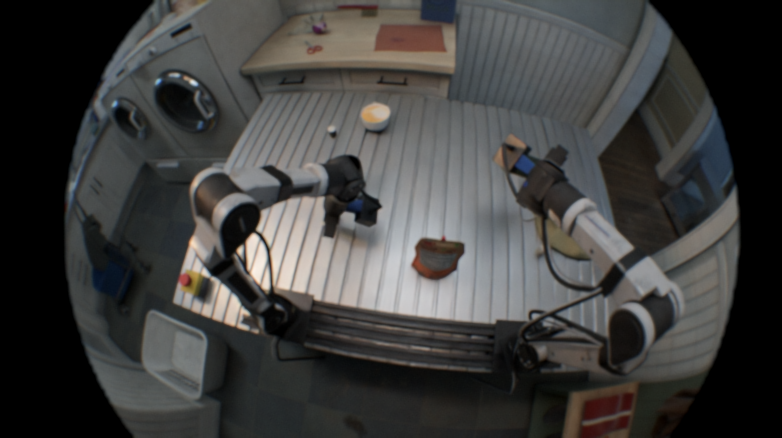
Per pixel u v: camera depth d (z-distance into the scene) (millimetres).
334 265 699
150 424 568
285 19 1222
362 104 968
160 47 629
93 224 999
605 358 234
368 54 934
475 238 740
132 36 722
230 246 283
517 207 767
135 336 1272
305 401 1214
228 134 1221
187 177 1706
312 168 413
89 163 1010
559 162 464
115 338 1228
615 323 217
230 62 885
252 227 300
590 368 284
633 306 198
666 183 1798
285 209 784
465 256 706
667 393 553
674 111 1600
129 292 1412
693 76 984
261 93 1144
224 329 1359
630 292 212
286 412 1181
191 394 969
